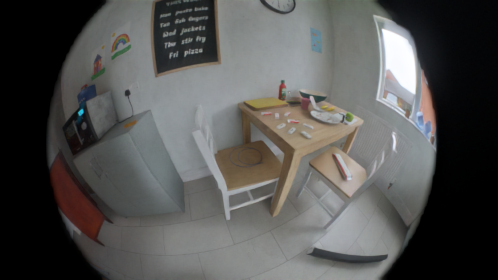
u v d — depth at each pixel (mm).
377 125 745
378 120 719
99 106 373
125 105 633
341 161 687
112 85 494
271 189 1110
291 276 417
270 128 576
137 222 723
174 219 843
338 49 924
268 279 431
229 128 1103
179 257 554
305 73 1058
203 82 814
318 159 772
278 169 736
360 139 1021
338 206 811
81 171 295
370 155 892
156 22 400
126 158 471
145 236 630
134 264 333
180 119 894
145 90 663
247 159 834
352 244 445
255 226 815
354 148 1128
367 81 749
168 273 402
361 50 619
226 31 647
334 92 1293
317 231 680
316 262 457
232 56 777
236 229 801
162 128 867
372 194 749
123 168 486
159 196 692
